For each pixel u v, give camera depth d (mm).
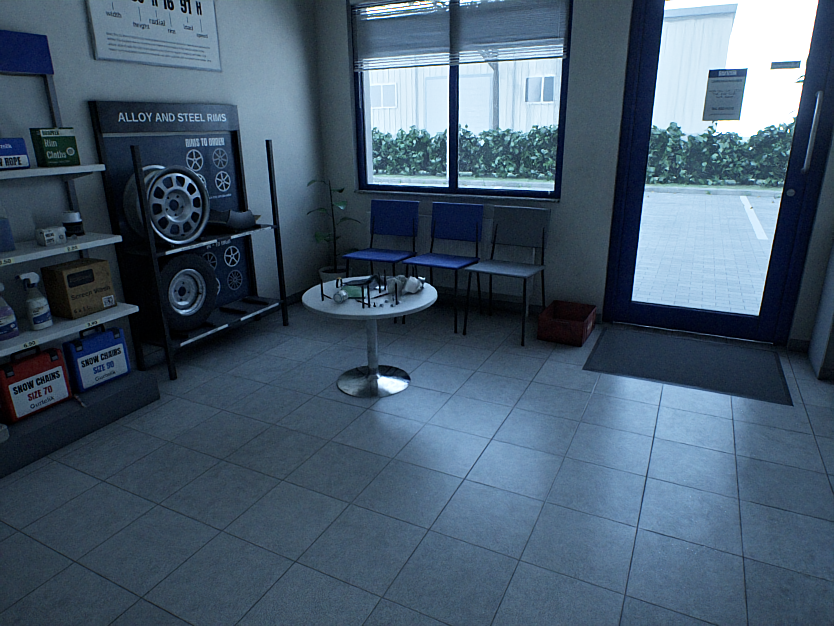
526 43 3644
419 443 2492
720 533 1913
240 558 1834
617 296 3895
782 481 2184
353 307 2716
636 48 3398
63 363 2585
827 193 3125
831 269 3093
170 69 3197
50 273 2553
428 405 2831
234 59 3612
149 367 3328
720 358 3330
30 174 2306
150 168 3083
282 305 3947
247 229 3602
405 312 2662
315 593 1692
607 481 2206
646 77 3419
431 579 1739
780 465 2287
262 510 2066
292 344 3654
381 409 2797
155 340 3205
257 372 3241
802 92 3106
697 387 2971
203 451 2450
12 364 2399
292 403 2870
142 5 2972
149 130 3082
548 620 1587
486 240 4065
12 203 2525
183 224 3321
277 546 1886
